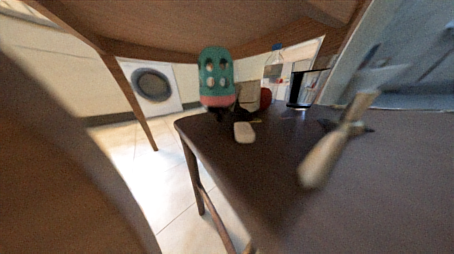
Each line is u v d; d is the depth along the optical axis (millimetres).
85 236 105
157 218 467
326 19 271
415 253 76
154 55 686
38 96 84
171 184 593
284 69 1427
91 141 106
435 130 188
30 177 78
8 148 71
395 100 1788
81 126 102
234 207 138
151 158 793
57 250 99
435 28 1996
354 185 105
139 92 1410
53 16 268
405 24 2094
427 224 88
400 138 171
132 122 1469
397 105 1593
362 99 156
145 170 696
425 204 98
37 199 83
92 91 1241
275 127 212
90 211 100
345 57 1225
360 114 163
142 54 656
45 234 92
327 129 197
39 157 76
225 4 298
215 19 361
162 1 293
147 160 777
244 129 184
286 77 1210
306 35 408
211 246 388
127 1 309
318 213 85
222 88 183
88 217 101
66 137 85
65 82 1157
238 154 143
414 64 2108
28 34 1044
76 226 99
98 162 104
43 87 90
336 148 124
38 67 1089
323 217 83
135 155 837
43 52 1081
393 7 1331
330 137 142
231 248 239
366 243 76
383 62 1771
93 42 436
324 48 369
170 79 1601
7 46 1029
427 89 1883
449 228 88
